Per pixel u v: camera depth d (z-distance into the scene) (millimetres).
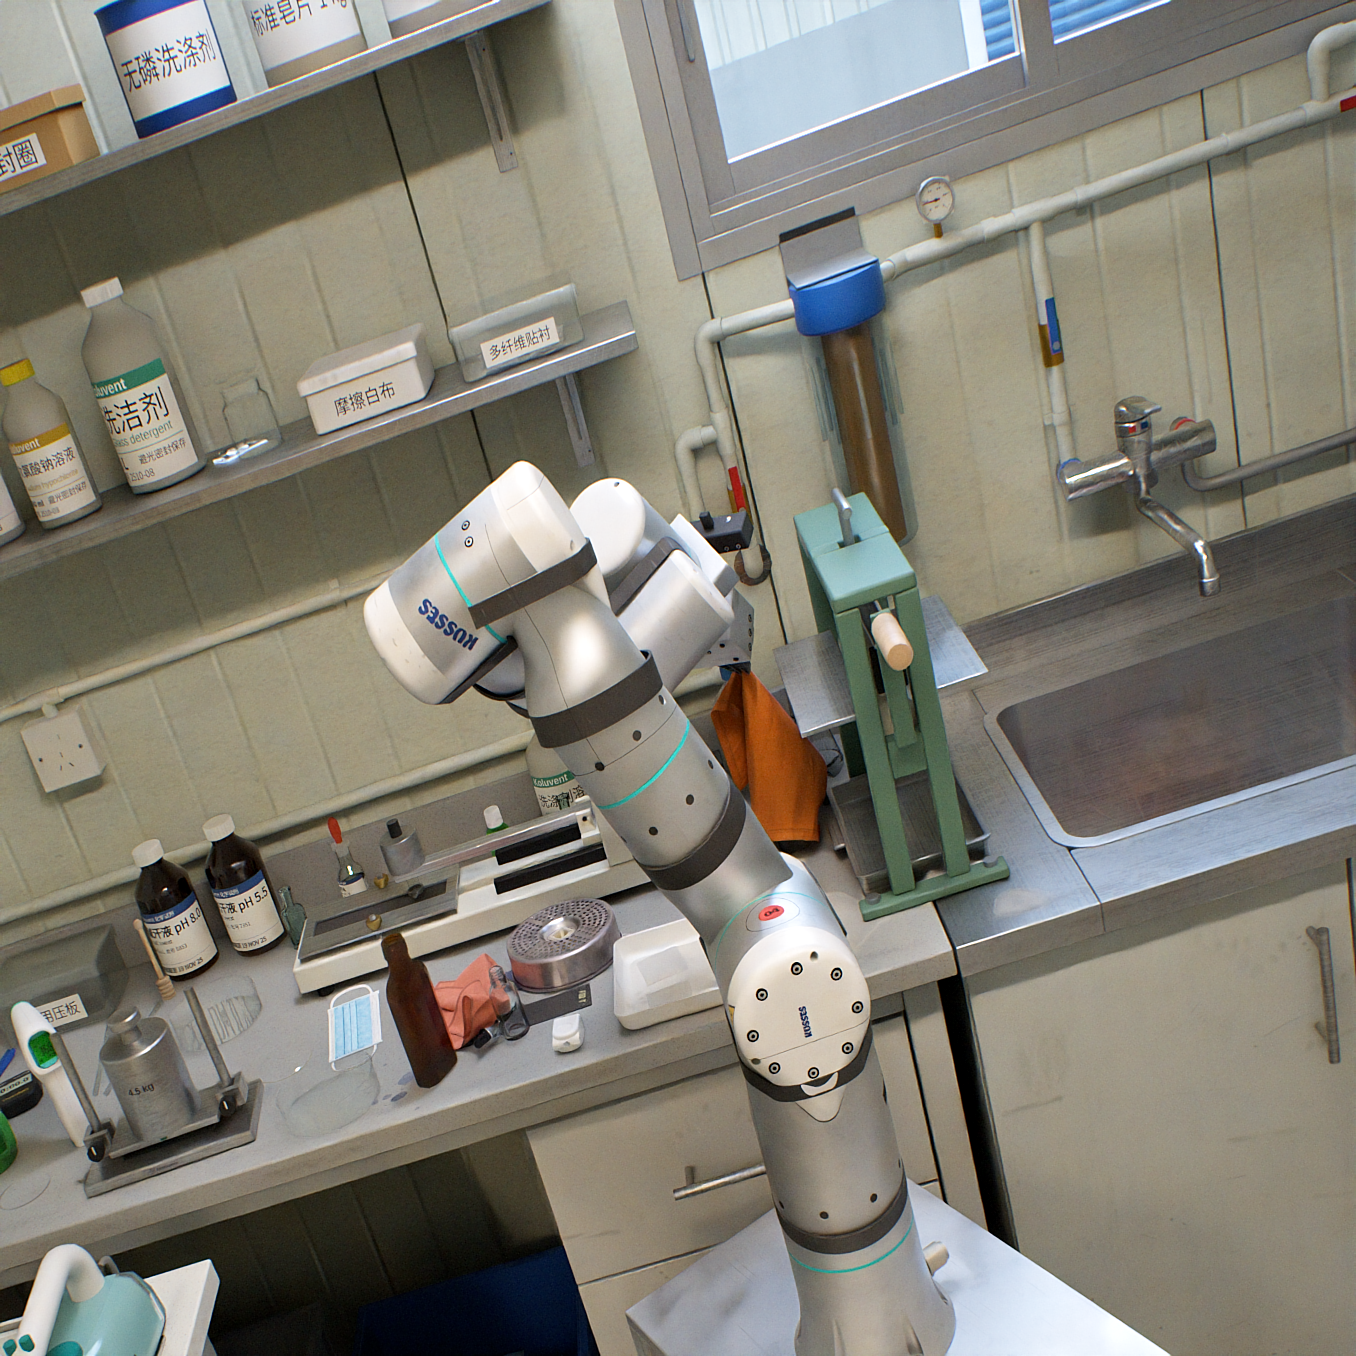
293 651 2304
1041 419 2198
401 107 2025
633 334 1930
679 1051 1844
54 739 2313
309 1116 1945
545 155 2051
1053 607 2267
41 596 2264
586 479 2216
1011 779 2065
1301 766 2264
